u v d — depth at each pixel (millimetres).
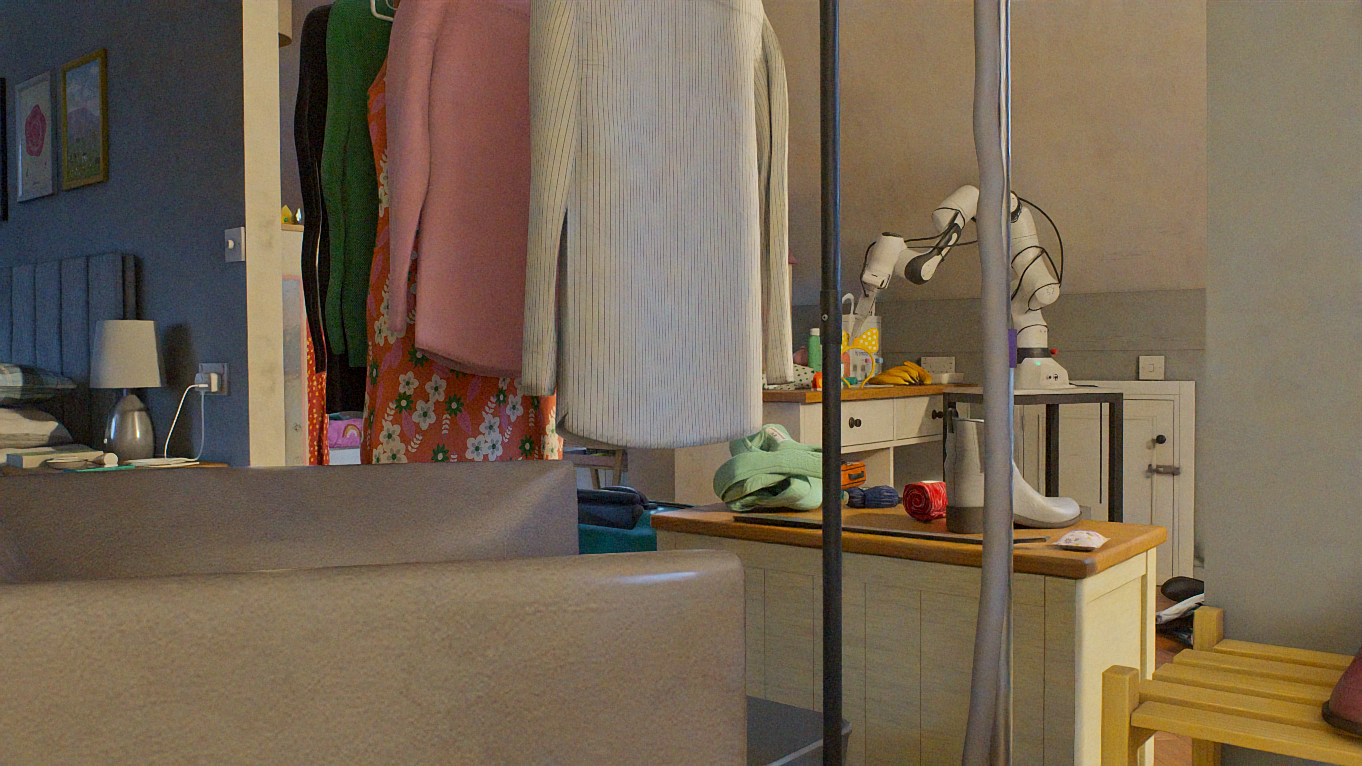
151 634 595
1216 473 1119
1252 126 1088
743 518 1926
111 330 2954
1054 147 3644
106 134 3346
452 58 1599
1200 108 3294
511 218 1688
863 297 3704
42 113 3633
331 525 1169
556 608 652
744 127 1678
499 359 1672
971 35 3402
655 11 1535
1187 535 3956
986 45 1244
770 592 1876
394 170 1609
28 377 3122
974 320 4463
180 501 1152
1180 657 1035
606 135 1453
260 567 1121
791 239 4610
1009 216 1290
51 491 1147
